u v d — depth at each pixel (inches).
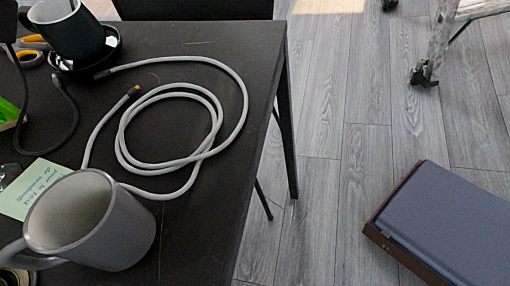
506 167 42.32
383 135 48.13
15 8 17.71
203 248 12.65
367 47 60.18
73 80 20.71
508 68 51.62
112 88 19.61
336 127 50.47
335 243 39.93
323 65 59.40
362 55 59.15
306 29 66.63
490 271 30.58
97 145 16.97
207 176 14.63
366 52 59.43
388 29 62.13
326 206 42.94
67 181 11.46
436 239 32.68
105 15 83.82
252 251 41.04
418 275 35.92
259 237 41.95
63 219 11.91
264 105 16.71
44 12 20.09
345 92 54.52
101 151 16.67
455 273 30.95
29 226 10.44
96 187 12.31
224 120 16.55
